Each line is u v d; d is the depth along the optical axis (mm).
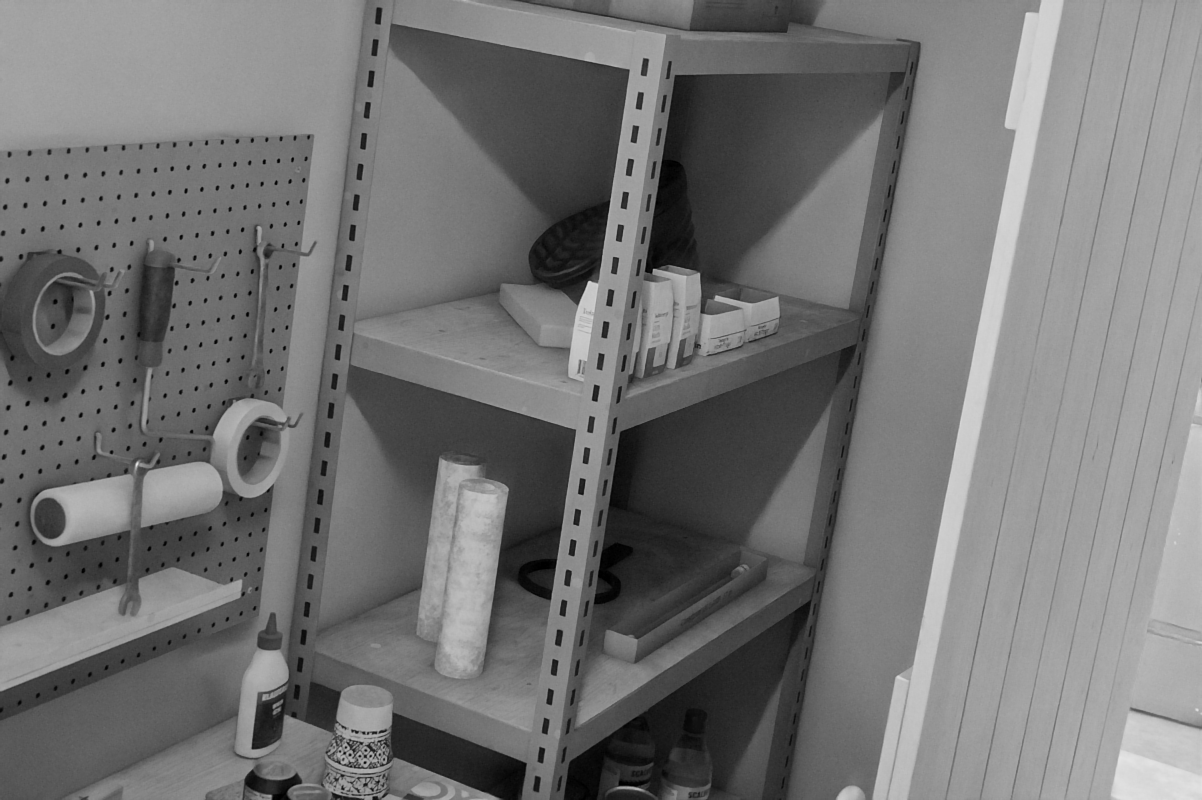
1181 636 5083
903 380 2933
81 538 1899
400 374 2290
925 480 2936
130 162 1915
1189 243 2485
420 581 2681
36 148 1827
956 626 2050
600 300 2150
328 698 2533
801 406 3016
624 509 3159
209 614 2210
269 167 2119
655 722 3206
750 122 2998
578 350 2237
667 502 3146
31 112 1811
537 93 2661
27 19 1779
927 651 2021
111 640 1906
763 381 3041
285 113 2161
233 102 2075
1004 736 2302
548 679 2242
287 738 2299
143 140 1960
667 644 2600
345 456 2435
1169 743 4971
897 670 2994
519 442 2852
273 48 2115
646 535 3042
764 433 3051
